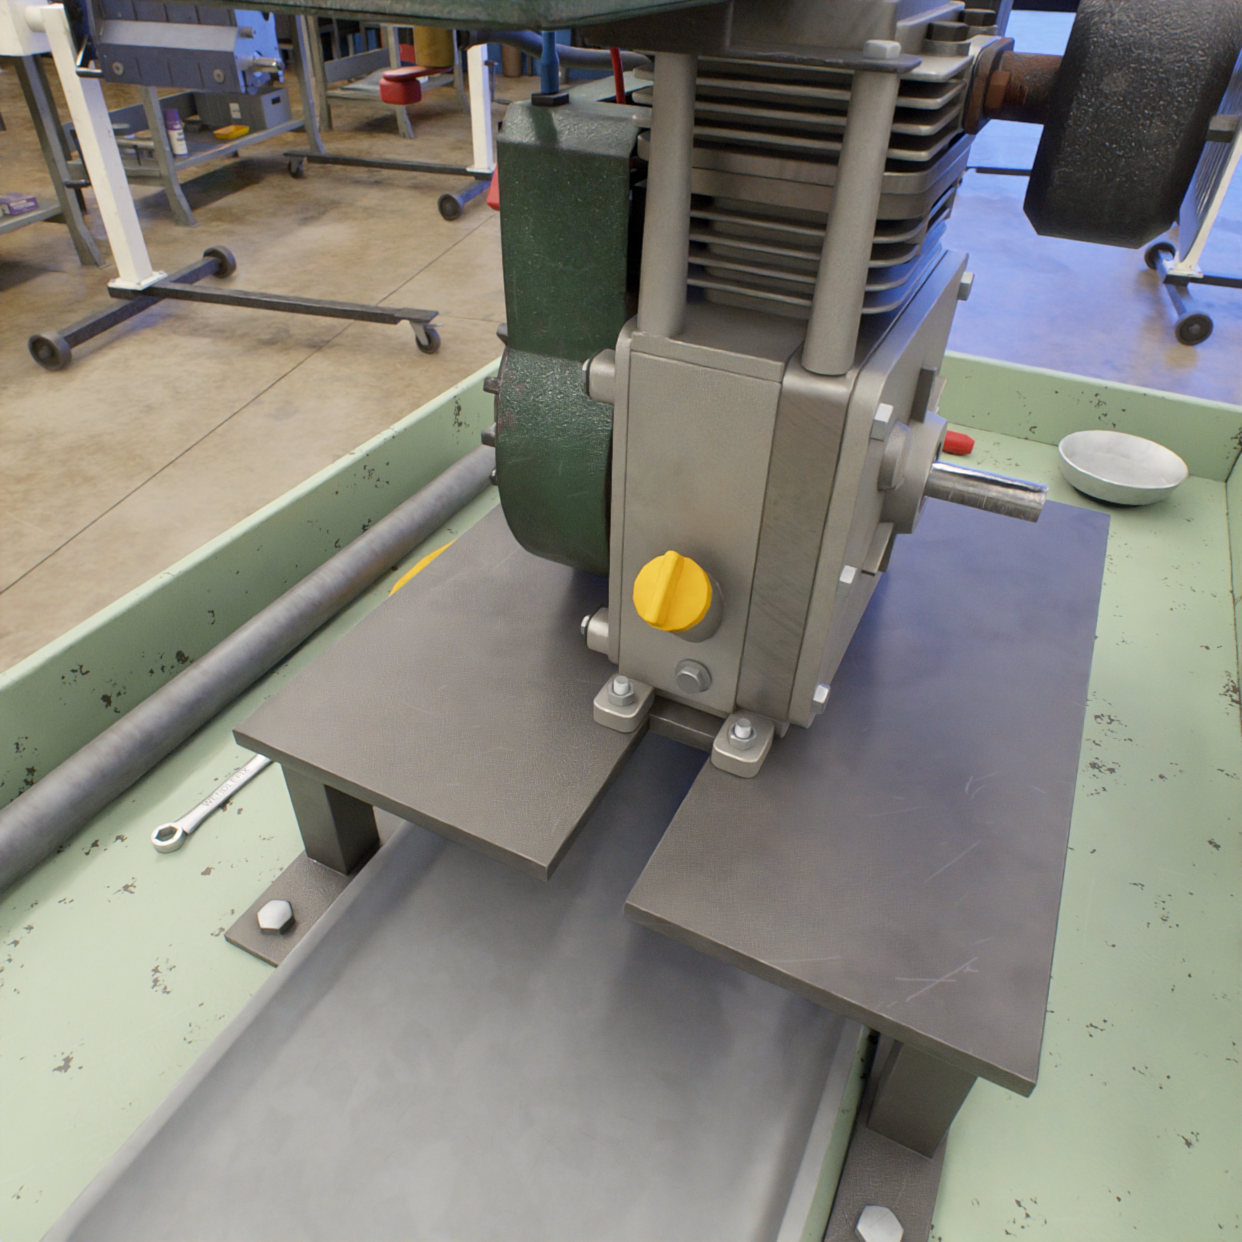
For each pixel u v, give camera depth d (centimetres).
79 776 53.9
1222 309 382.5
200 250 408.6
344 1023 45.6
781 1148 41.4
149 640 62.5
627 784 58.5
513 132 38.7
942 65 31.6
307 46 782.4
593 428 43.7
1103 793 59.5
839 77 32.8
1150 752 62.5
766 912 38.8
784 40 32.0
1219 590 77.8
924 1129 40.1
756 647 43.3
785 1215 37.9
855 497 36.7
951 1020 35.3
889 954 37.4
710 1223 39.2
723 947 37.6
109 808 56.4
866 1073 44.8
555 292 41.7
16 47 285.4
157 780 58.2
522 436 45.4
